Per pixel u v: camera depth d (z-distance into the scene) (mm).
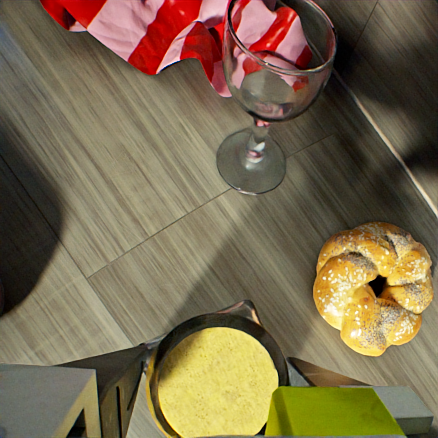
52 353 164
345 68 240
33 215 168
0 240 161
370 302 203
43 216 170
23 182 168
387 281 224
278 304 212
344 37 222
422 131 226
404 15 180
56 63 181
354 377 223
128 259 184
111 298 178
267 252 214
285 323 212
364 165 248
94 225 179
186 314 192
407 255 221
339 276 200
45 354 163
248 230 211
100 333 174
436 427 240
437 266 259
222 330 117
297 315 215
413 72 201
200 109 210
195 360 113
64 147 178
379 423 57
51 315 166
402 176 259
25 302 162
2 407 50
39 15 180
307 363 138
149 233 190
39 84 176
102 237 180
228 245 206
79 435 60
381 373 230
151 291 187
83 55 187
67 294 170
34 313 163
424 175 252
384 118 245
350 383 114
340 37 224
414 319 215
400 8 179
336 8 210
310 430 52
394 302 213
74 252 174
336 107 247
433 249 260
